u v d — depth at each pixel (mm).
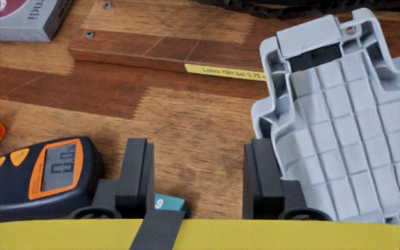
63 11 880
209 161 692
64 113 787
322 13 696
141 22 808
